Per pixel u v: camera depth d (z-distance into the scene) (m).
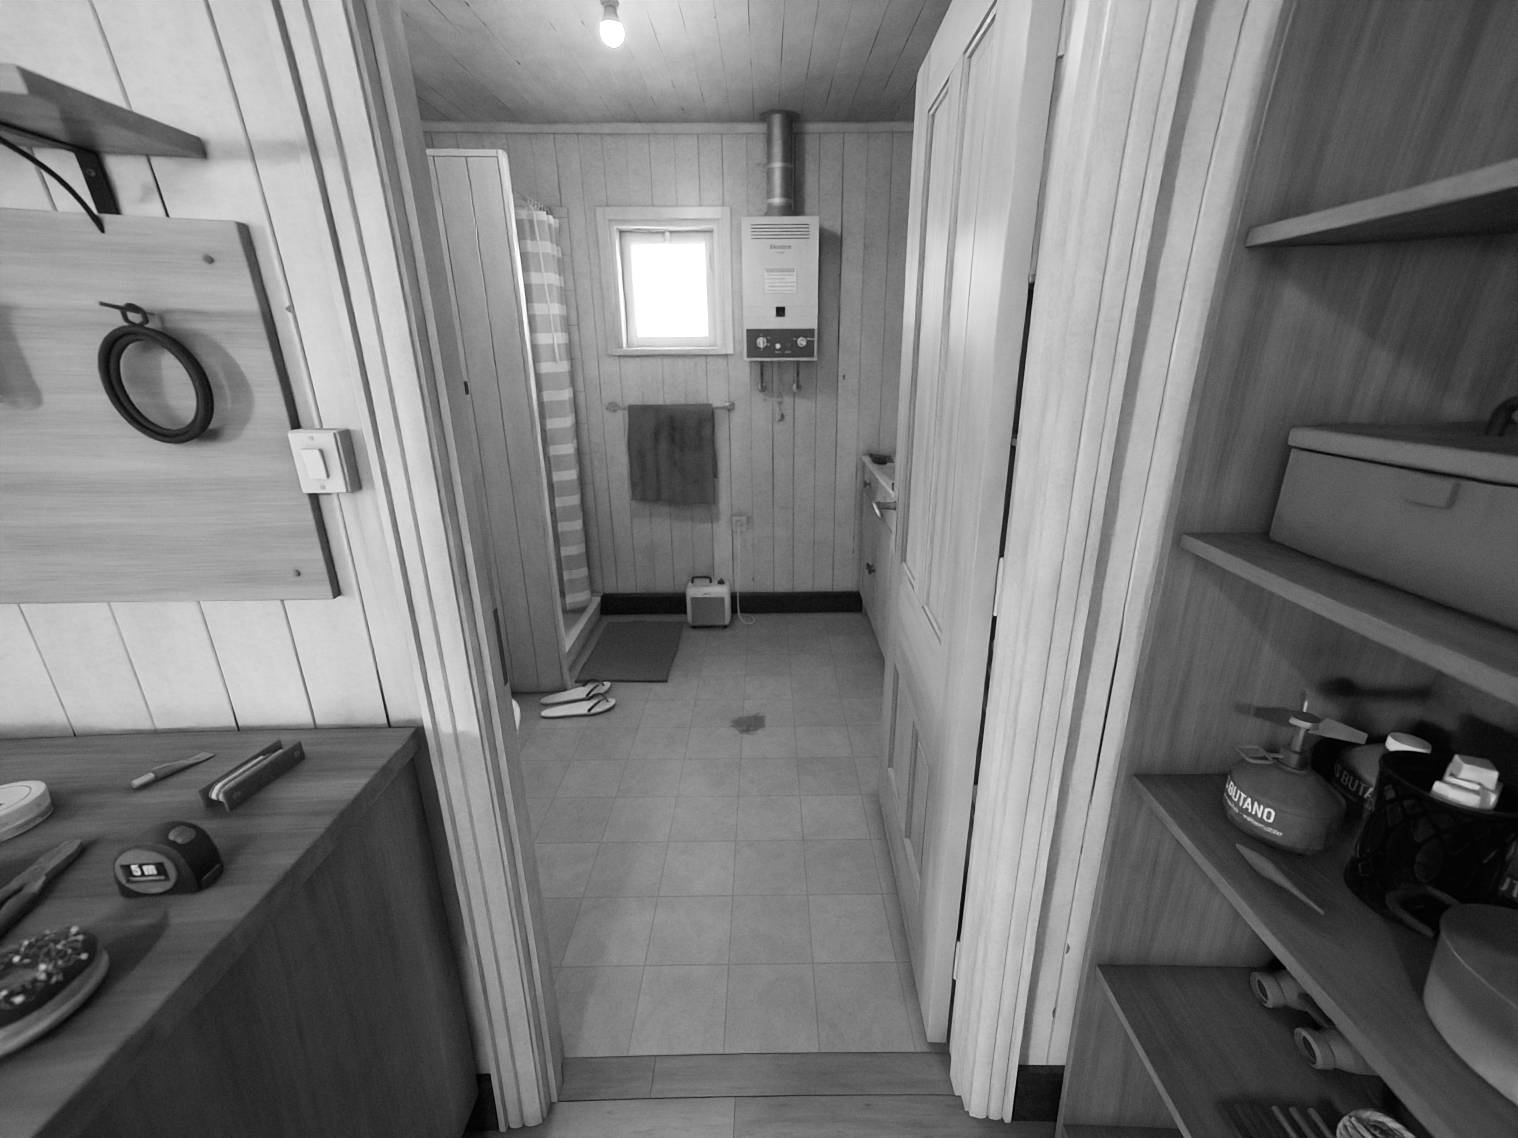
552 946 1.591
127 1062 0.551
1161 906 1.018
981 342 0.981
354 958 0.842
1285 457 0.795
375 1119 0.897
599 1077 1.314
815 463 3.277
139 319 0.782
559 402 2.926
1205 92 0.734
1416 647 0.539
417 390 0.815
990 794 1.057
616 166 2.852
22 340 0.790
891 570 1.838
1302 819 0.777
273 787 0.834
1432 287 0.737
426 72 2.292
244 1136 0.687
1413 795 0.677
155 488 0.846
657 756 2.313
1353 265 0.729
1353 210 0.596
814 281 2.829
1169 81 0.712
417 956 0.987
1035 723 0.973
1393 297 0.740
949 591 1.175
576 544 3.136
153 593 0.891
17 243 0.759
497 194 2.142
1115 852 0.984
